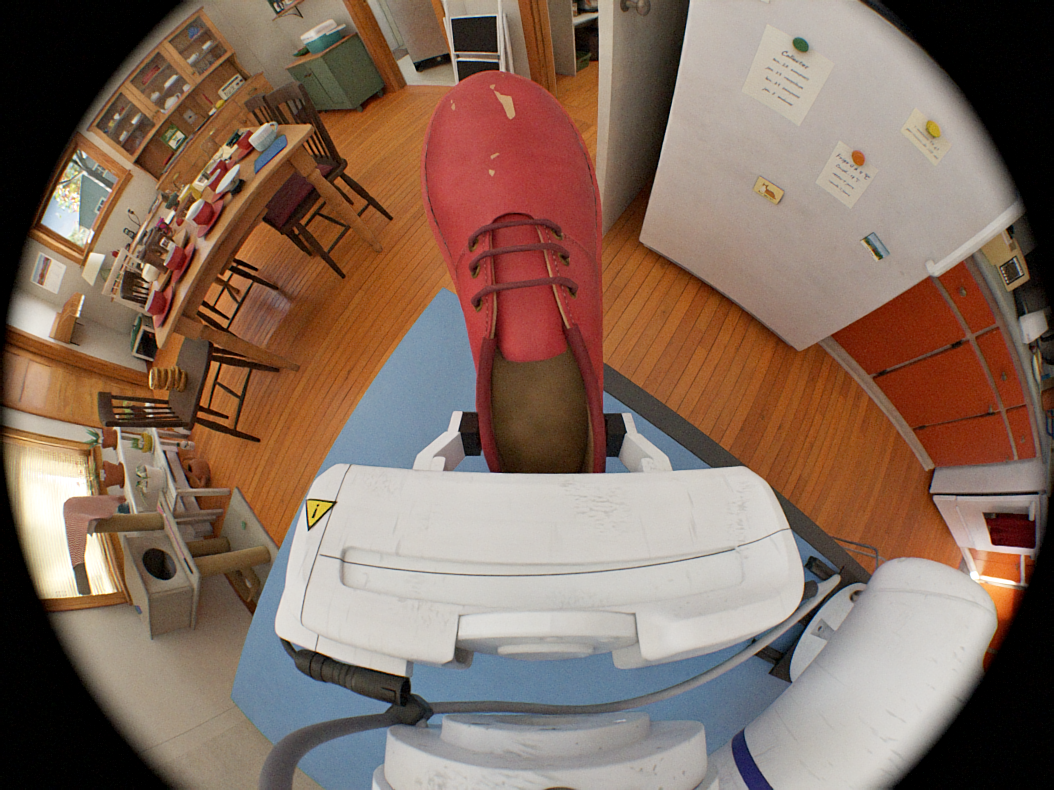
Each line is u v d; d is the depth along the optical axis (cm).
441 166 13.2
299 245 132.4
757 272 81.6
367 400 44.2
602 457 15.0
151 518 66.6
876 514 87.2
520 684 34.6
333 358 129.8
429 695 35.3
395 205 141.9
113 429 80.6
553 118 13.1
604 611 7.5
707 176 64.4
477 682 35.2
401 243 136.0
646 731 5.3
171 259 53.3
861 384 98.0
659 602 8.4
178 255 55.3
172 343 162.1
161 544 64.6
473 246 12.3
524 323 11.7
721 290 101.8
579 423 20.8
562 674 34.4
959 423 50.3
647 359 113.5
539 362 19.6
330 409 125.7
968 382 39.5
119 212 78.8
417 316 127.5
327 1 69.2
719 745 27.1
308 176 79.8
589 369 13.6
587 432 21.4
